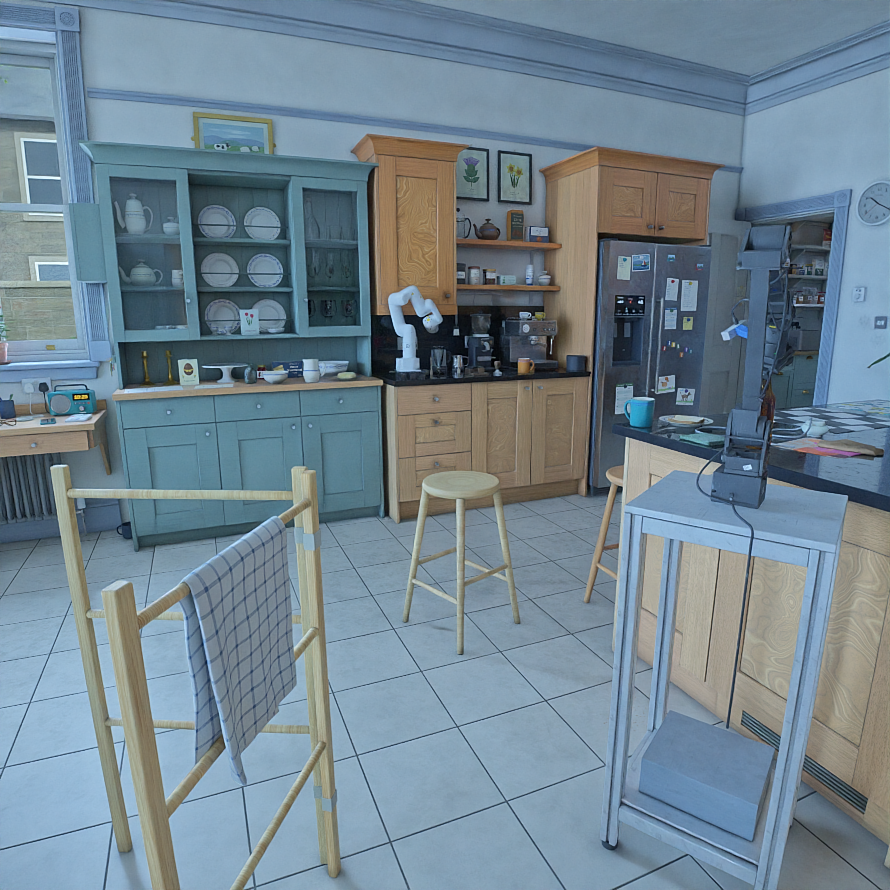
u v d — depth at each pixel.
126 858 1.402
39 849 1.416
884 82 3.902
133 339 3.226
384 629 2.485
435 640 2.399
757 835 1.291
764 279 1.137
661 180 4.002
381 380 3.639
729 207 5.080
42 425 2.998
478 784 1.648
